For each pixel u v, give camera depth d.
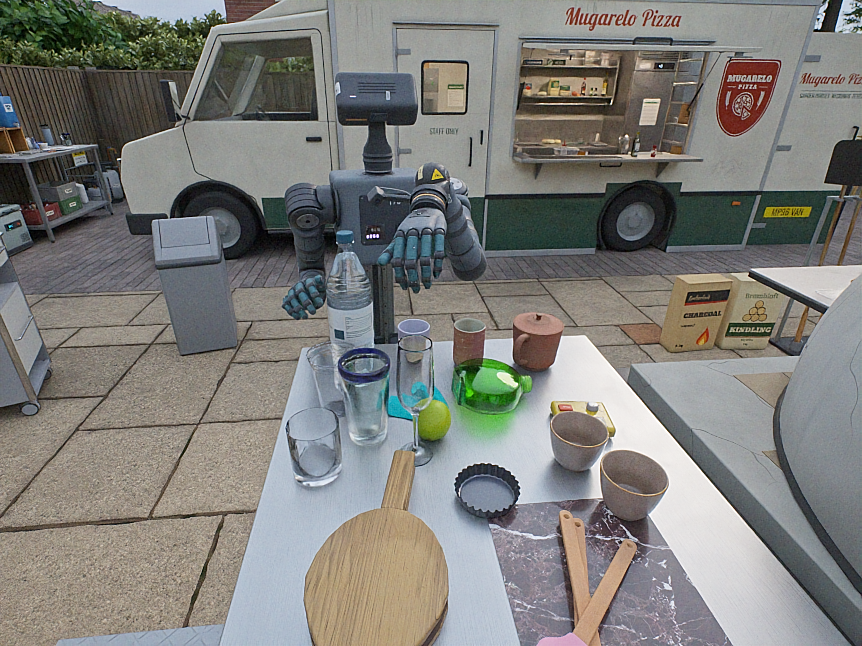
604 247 4.904
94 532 1.816
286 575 0.591
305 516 0.673
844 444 0.624
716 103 4.401
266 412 2.496
